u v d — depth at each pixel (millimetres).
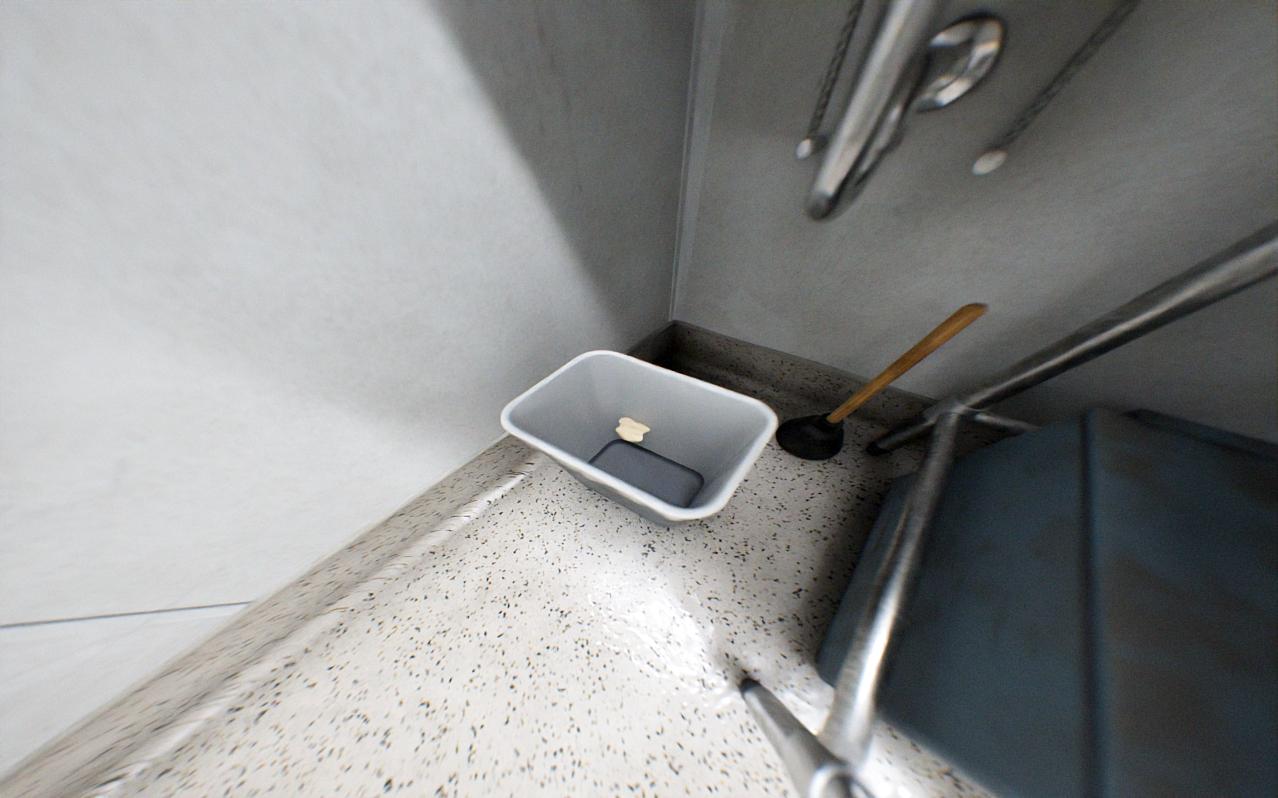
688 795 360
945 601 305
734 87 379
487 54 234
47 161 146
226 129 174
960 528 354
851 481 620
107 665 299
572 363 418
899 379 576
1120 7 214
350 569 461
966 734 218
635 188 421
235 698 423
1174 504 249
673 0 308
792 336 626
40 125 140
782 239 489
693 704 411
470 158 265
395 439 384
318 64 183
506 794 363
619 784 366
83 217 160
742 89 376
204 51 157
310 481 336
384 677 436
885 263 442
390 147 226
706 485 509
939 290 434
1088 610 211
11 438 184
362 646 460
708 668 434
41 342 173
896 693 282
